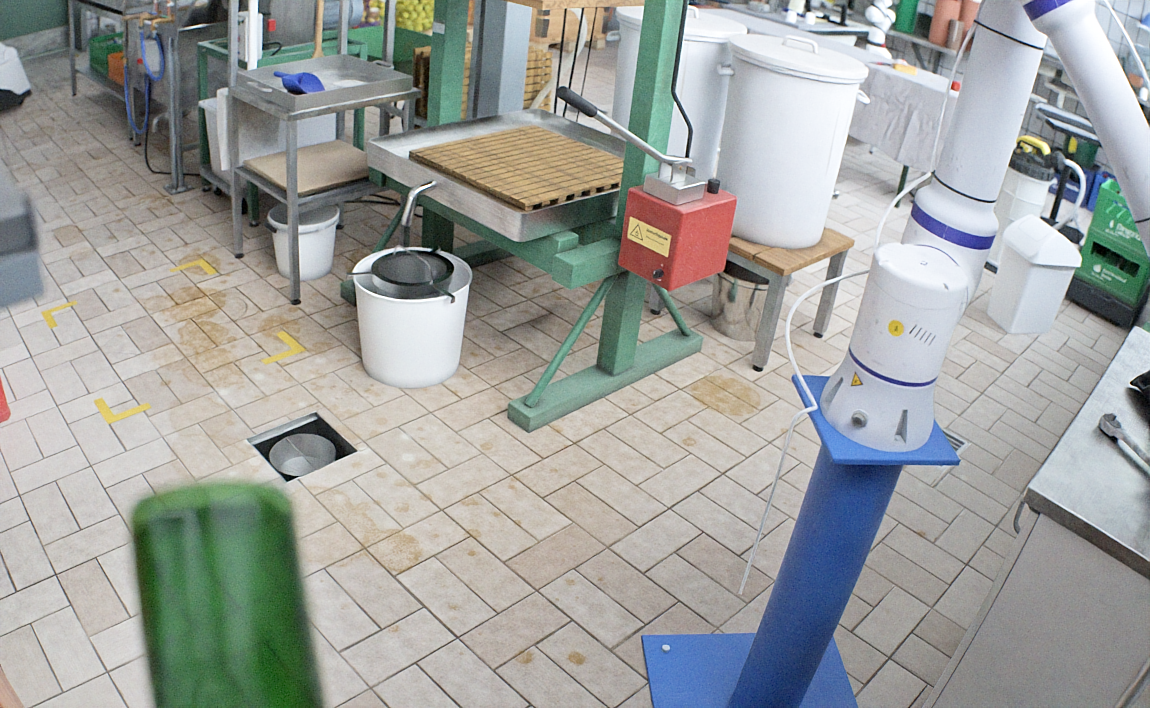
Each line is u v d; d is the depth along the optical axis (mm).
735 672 1974
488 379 2926
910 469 2734
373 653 1932
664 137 2521
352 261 3559
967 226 1331
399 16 6863
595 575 2226
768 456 2723
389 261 2836
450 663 1937
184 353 2869
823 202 2986
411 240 3771
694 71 3044
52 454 2341
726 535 2398
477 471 2526
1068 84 5449
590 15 7293
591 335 3236
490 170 2794
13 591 1879
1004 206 4150
